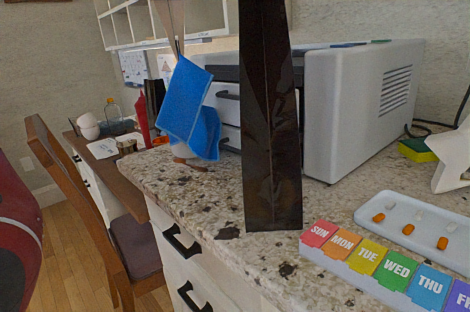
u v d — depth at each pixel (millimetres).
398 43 446
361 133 428
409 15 619
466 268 242
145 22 1199
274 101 278
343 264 274
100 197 1289
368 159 493
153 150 627
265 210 315
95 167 973
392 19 648
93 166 985
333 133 377
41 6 1893
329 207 367
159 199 435
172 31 420
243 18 239
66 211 2135
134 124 1497
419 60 530
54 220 2028
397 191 389
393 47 431
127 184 828
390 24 655
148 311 1258
